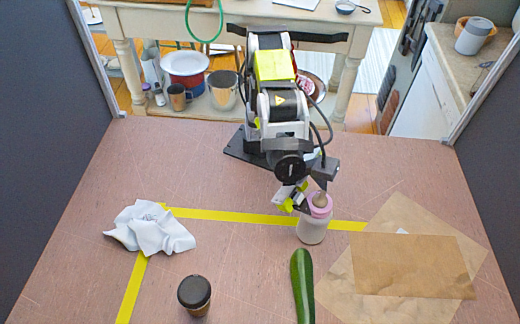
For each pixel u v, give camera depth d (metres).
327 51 1.690
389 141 1.058
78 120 0.890
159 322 0.702
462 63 1.307
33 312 0.707
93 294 0.734
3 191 0.657
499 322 0.724
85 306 0.717
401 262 0.801
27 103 0.700
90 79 0.930
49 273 0.760
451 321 0.722
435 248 0.827
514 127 0.790
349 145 1.041
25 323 0.693
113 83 2.594
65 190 0.859
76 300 0.725
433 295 0.753
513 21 1.382
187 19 1.564
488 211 0.857
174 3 1.562
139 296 0.735
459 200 0.923
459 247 0.832
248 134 0.921
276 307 0.730
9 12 0.636
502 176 0.817
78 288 0.741
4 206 0.663
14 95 0.664
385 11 3.488
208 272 0.774
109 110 1.055
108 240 0.816
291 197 0.683
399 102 1.922
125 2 1.555
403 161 1.007
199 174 0.952
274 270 0.782
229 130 1.065
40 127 0.746
